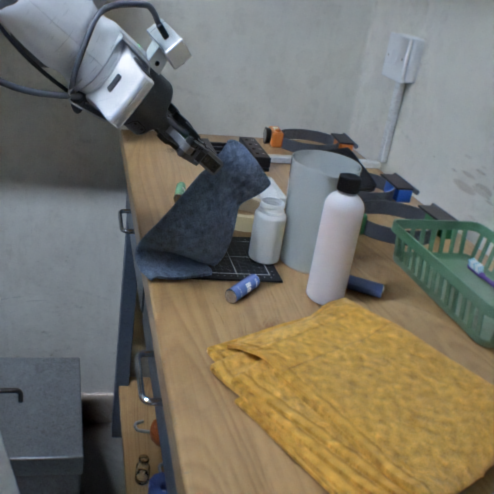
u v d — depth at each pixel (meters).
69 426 1.377
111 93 0.654
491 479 0.544
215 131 1.495
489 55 1.011
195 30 1.398
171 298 0.777
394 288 0.849
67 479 1.323
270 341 0.658
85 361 1.732
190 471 0.524
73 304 1.657
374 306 0.800
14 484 0.550
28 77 1.413
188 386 0.625
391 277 0.878
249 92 1.463
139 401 1.635
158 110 0.708
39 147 1.479
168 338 0.698
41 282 1.623
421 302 0.820
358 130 1.474
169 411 0.599
